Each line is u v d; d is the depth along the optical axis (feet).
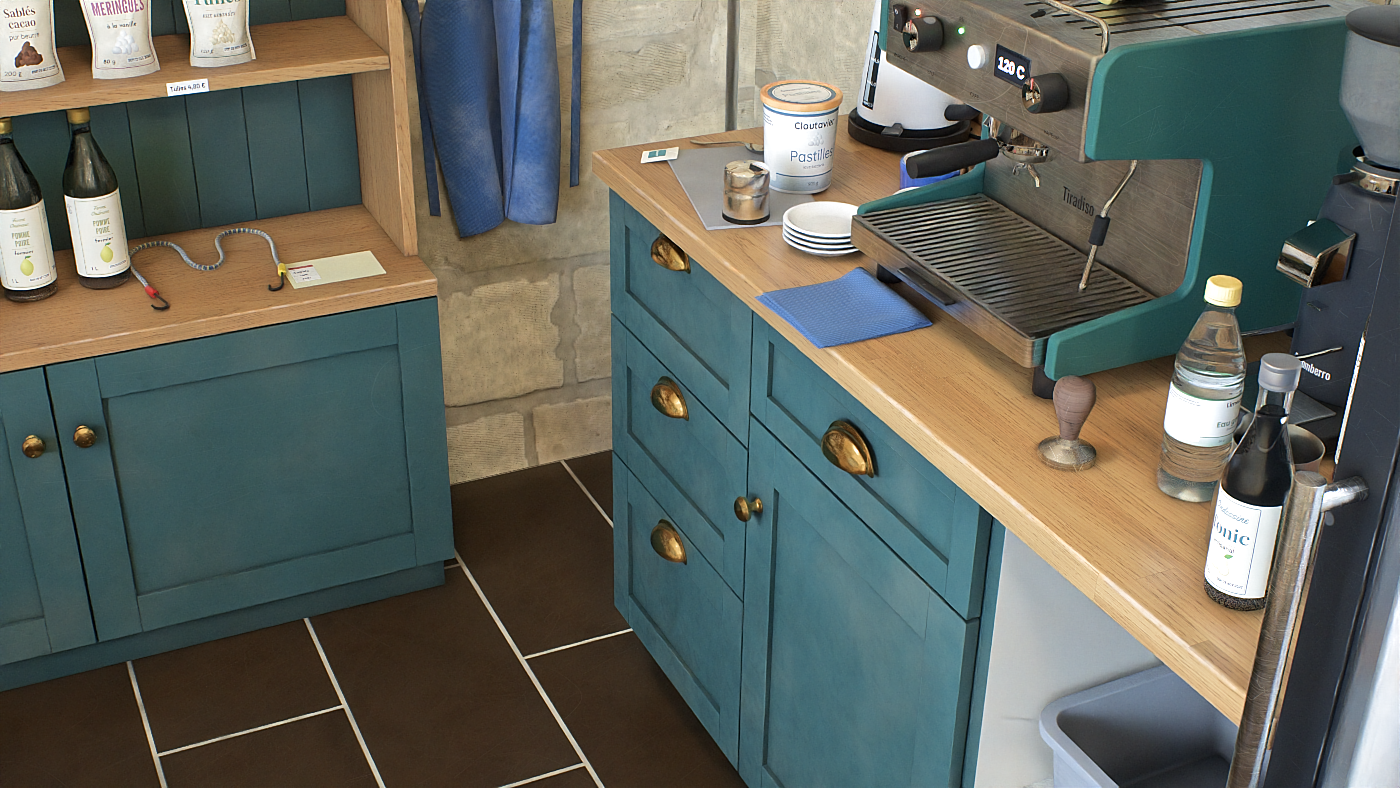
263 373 8.604
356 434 8.999
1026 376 5.867
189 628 9.222
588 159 10.256
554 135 9.700
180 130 9.022
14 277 8.355
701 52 10.281
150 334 8.207
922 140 7.833
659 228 7.268
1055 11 5.487
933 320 6.259
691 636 8.191
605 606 9.671
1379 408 3.598
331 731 8.652
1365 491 3.666
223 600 9.060
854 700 6.664
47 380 8.154
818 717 7.011
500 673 9.104
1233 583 4.582
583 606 9.667
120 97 7.990
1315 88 5.504
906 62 6.085
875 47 7.816
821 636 6.829
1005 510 5.176
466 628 9.463
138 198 9.085
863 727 6.637
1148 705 6.032
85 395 8.208
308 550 9.186
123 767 8.375
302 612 9.498
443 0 9.112
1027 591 5.658
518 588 9.818
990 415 5.611
